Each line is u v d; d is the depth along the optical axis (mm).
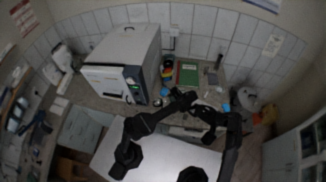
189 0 780
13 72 580
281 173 706
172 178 629
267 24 690
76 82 1182
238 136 300
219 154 688
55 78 1133
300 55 713
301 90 928
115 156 717
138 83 700
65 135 954
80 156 1482
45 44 1012
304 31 504
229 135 321
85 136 1282
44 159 660
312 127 597
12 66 598
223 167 279
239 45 974
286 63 892
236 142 291
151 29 923
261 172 1125
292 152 673
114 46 813
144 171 665
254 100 1060
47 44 1044
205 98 972
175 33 1026
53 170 1099
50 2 802
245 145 1441
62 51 1034
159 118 499
